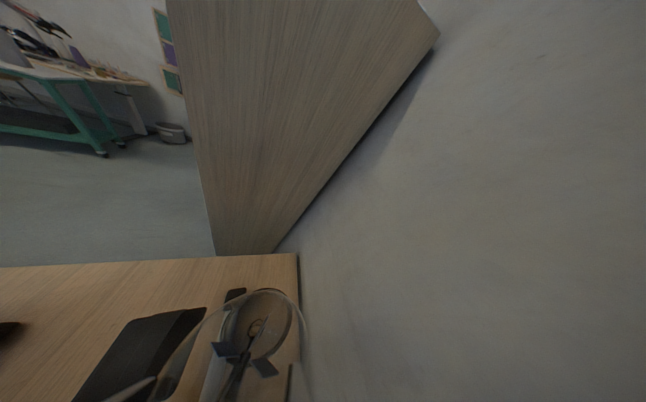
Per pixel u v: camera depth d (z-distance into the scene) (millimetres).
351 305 239
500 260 114
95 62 1321
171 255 859
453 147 164
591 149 93
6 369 196
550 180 103
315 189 459
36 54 982
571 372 81
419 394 136
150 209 1036
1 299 235
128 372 134
